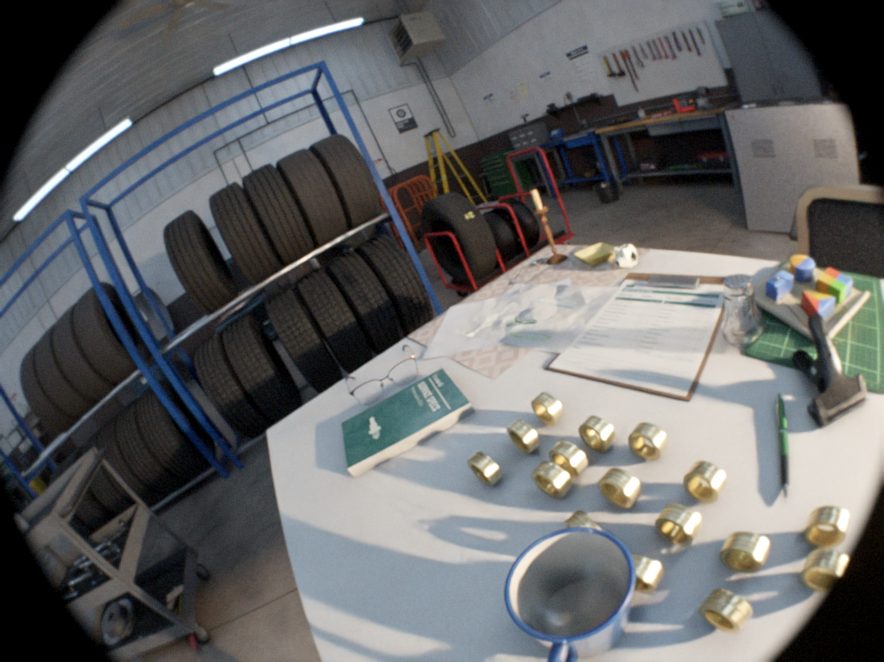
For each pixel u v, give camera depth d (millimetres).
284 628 943
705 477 229
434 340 773
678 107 2817
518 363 577
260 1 2979
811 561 117
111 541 982
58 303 3742
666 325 477
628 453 337
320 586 331
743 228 2031
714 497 225
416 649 235
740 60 1822
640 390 403
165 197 4462
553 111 4783
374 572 331
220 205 1697
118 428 1659
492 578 281
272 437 696
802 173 1328
